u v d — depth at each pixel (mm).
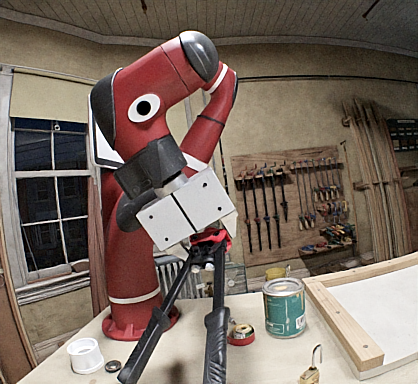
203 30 2468
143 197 487
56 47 1840
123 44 2373
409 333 270
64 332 1653
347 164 2605
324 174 2666
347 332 313
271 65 2710
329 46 2727
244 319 508
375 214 2422
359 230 2674
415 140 2695
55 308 1645
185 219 341
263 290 435
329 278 550
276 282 472
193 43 264
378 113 2632
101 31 2147
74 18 1821
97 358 359
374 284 488
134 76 275
